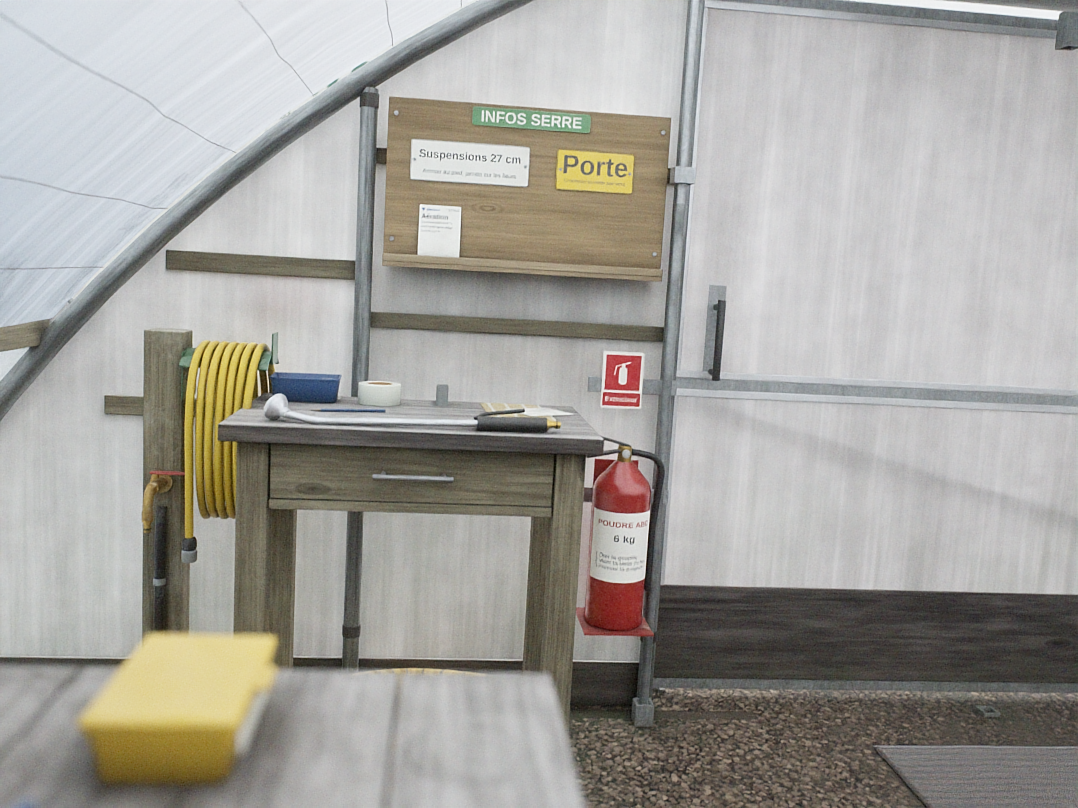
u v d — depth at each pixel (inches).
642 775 90.17
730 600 106.32
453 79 94.43
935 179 102.47
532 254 94.98
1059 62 102.13
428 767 27.82
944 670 110.03
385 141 94.55
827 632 107.98
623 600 93.93
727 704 106.64
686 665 106.82
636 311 99.26
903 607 108.49
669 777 90.09
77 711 30.00
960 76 101.27
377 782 26.85
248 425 75.29
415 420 78.06
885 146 101.47
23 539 96.11
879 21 99.58
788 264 102.11
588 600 95.86
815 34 99.20
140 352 94.80
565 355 99.12
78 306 91.56
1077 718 108.20
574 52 95.27
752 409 103.82
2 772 26.26
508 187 93.89
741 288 101.95
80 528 96.49
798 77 99.61
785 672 108.11
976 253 104.00
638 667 104.19
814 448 105.10
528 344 98.58
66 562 96.81
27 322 88.65
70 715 29.71
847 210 101.97
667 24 95.79
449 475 79.16
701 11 94.12
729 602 106.34
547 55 95.05
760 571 106.37
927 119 101.53
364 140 92.47
